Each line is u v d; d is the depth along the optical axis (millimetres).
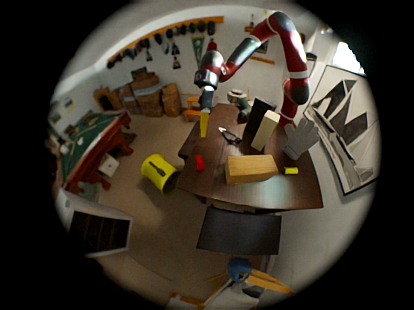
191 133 841
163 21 736
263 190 365
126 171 1258
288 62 265
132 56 1254
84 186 871
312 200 300
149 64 1510
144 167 956
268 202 330
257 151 501
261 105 425
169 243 722
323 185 398
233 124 647
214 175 412
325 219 271
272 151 503
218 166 441
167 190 989
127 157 1438
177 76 1727
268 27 191
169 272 474
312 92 574
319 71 409
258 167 340
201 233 359
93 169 706
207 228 379
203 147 512
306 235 348
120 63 1401
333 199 276
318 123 528
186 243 747
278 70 1165
